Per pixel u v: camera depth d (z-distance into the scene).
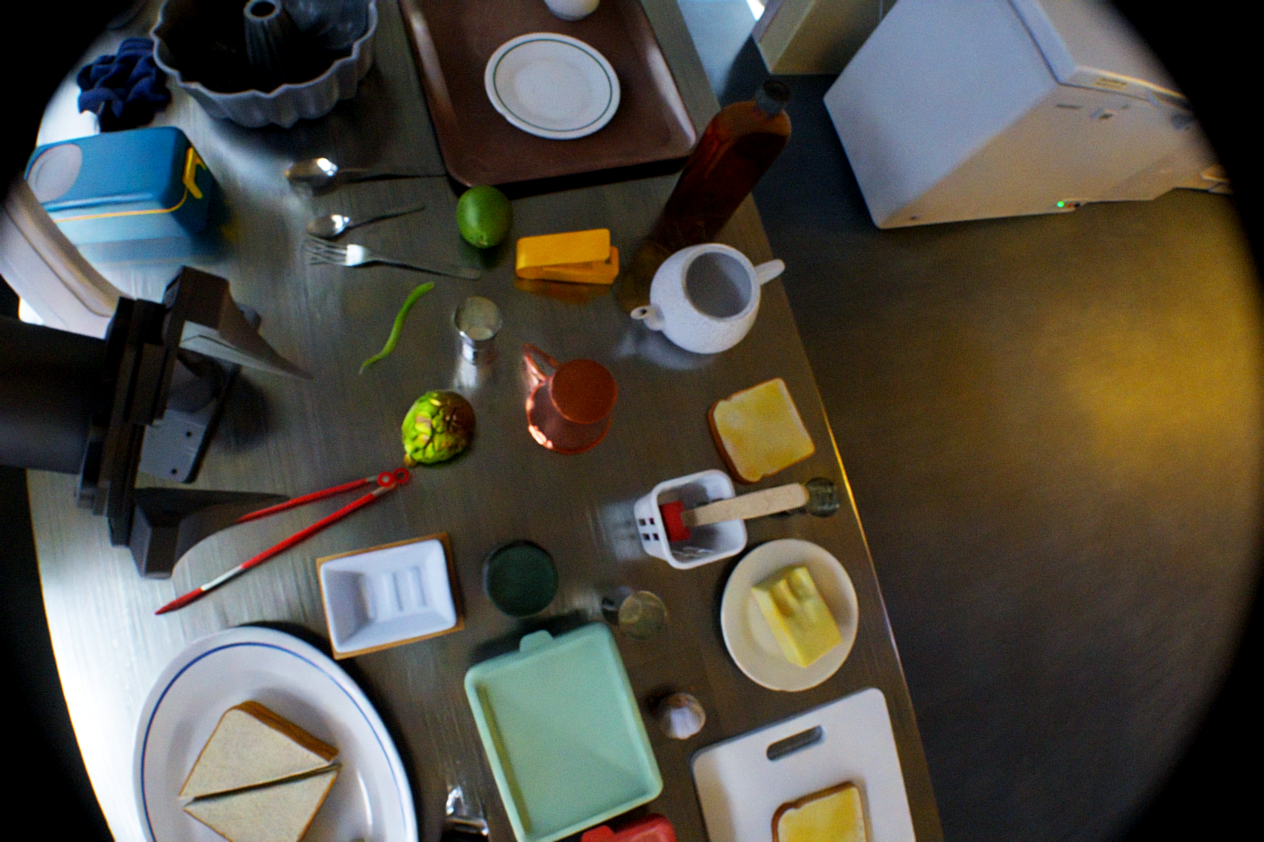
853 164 1.900
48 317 0.357
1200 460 2.162
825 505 0.621
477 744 0.560
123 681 0.494
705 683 0.623
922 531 1.755
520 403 0.636
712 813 0.586
